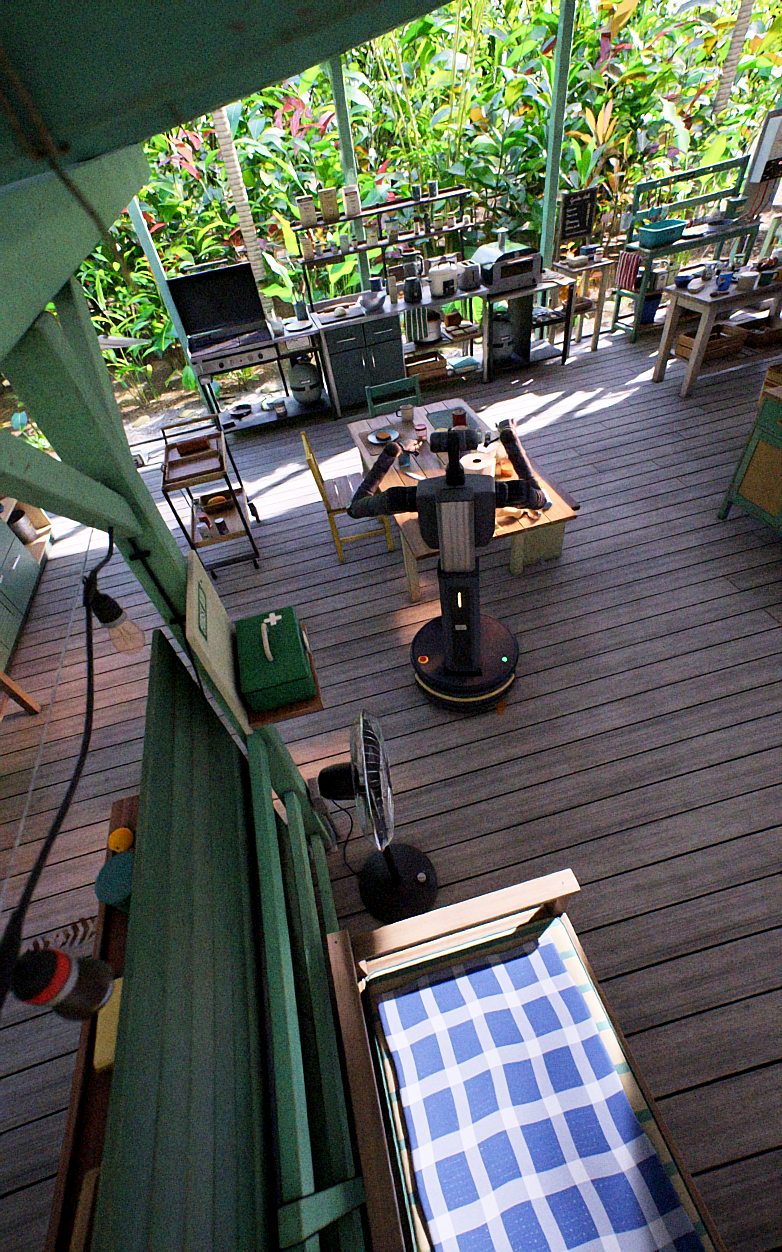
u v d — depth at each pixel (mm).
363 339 4908
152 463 5272
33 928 2242
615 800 2263
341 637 3188
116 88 297
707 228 5168
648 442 4235
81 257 1150
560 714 2599
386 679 2912
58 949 2169
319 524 4076
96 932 1386
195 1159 733
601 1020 1458
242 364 4786
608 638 2889
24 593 3736
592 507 3737
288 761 1798
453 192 4686
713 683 2597
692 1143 1562
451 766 2487
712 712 2488
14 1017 2028
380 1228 1099
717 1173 1521
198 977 878
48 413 873
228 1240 768
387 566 3607
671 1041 1709
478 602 2207
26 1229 1649
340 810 2420
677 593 3048
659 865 2062
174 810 975
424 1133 1352
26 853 2487
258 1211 878
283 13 293
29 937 2226
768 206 5504
